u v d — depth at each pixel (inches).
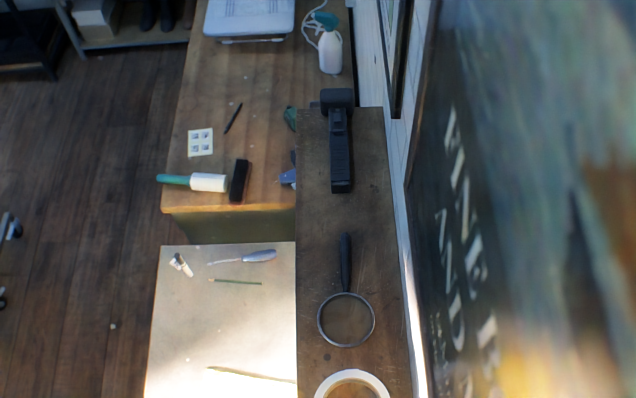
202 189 61.41
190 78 72.23
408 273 28.41
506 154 9.86
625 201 5.64
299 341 29.61
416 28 22.19
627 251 5.62
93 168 105.91
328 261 32.38
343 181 34.27
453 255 14.89
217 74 72.69
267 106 69.66
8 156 107.08
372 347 29.53
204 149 65.57
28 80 119.42
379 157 36.68
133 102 115.82
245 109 69.32
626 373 5.59
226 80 72.09
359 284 31.61
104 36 119.61
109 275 93.18
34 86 118.34
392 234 33.48
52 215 99.56
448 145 15.00
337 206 34.50
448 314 15.83
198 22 78.62
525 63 8.59
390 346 29.58
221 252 60.25
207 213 63.51
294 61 74.26
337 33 77.30
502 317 10.39
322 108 37.59
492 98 10.57
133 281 92.76
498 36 9.92
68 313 88.79
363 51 59.89
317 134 37.65
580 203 6.80
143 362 84.81
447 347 16.10
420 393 25.25
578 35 6.58
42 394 80.65
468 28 12.10
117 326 88.01
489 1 10.33
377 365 28.97
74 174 104.98
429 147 18.07
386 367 28.91
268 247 60.77
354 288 31.46
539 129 8.15
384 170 36.11
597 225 6.33
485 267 11.59
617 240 5.84
